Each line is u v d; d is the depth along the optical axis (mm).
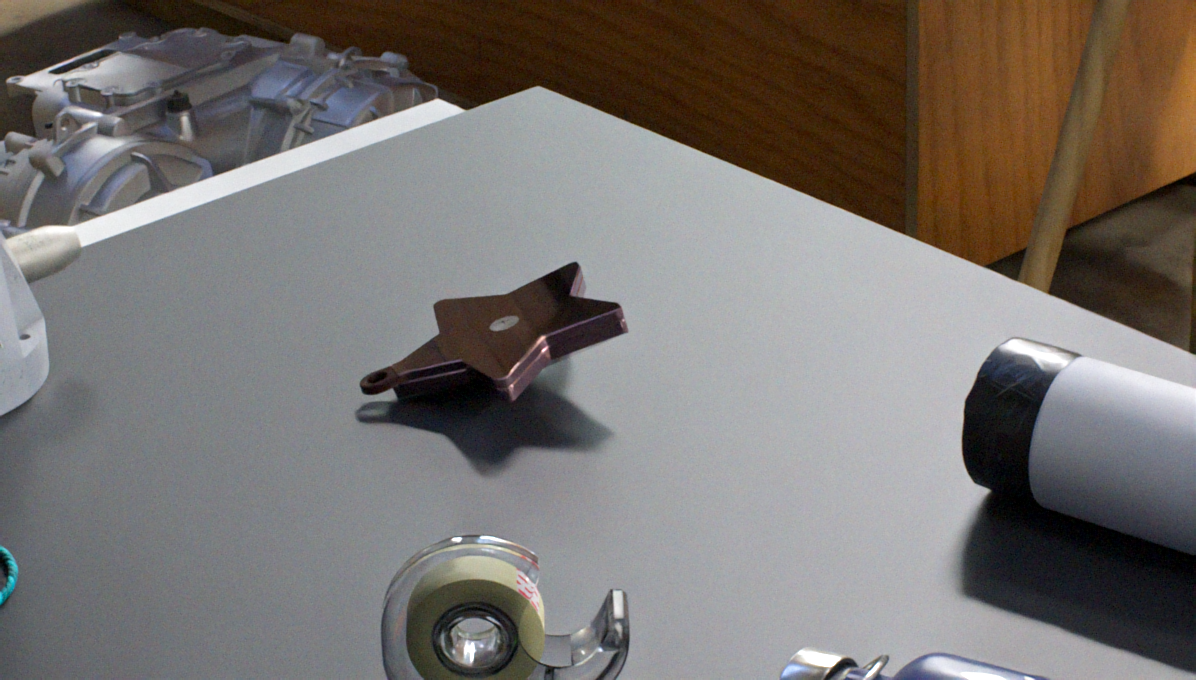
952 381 1624
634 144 1897
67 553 1499
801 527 1501
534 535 1502
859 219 1796
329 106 3675
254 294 1736
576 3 3915
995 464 1487
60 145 3617
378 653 1416
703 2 3747
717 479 1543
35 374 1640
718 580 1462
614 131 1914
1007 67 3621
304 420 1608
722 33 3739
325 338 1687
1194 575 1451
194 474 1563
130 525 1521
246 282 1749
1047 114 3693
